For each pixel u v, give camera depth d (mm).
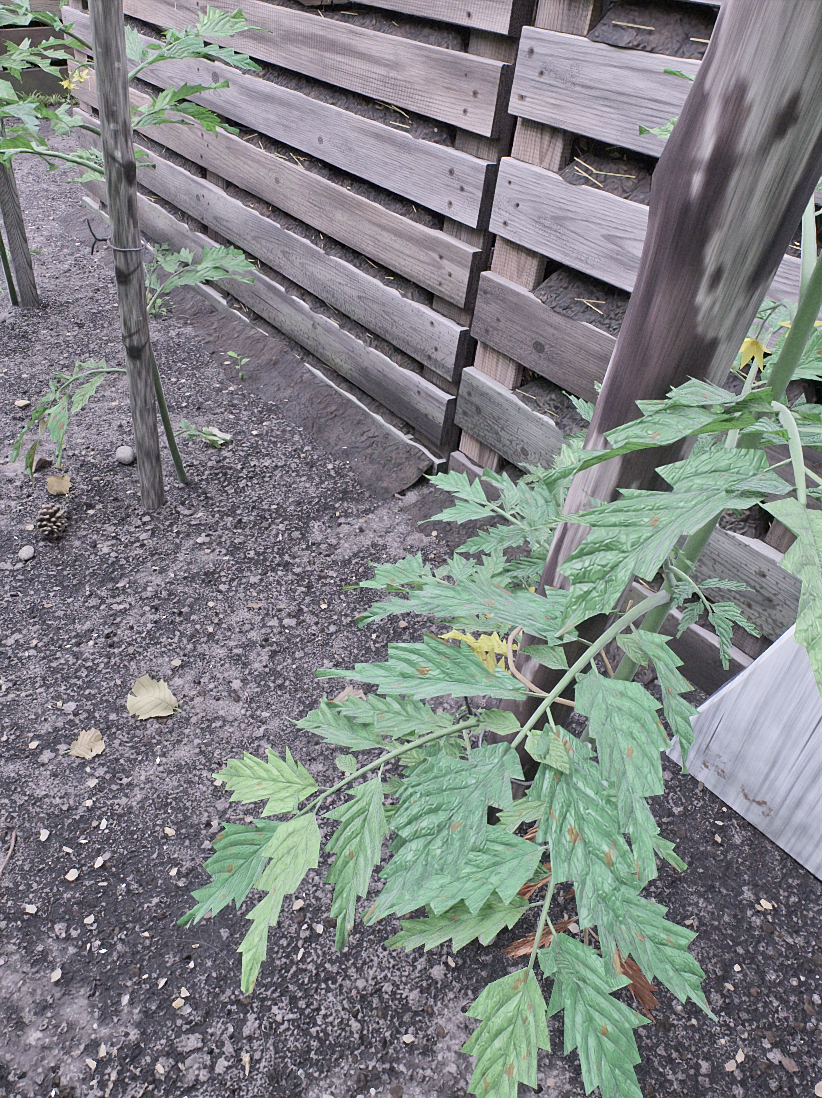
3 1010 762
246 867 592
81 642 1118
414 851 286
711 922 844
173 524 1325
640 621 1136
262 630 1147
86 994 773
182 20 1684
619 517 224
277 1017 764
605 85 954
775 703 860
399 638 1143
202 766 971
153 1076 723
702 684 1080
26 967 791
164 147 1958
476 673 332
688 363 304
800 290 303
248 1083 721
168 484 1408
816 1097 728
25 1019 757
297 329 1661
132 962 797
